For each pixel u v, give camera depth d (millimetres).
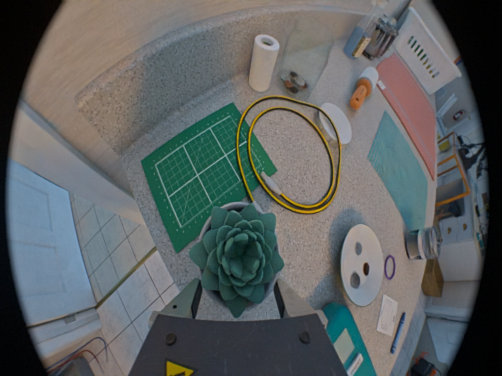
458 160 905
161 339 60
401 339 195
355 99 276
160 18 130
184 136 222
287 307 108
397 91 426
